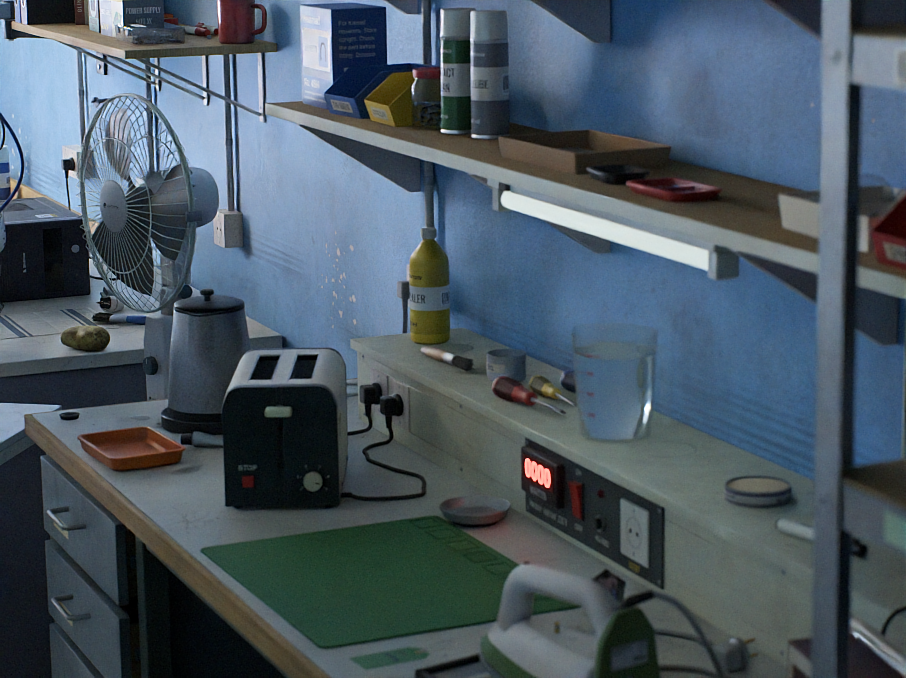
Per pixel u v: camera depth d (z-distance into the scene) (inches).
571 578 99.80
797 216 103.08
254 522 131.37
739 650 106.10
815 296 107.57
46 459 155.41
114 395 185.91
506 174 125.20
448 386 139.51
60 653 156.52
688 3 125.20
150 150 219.92
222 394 151.07
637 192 115.42
